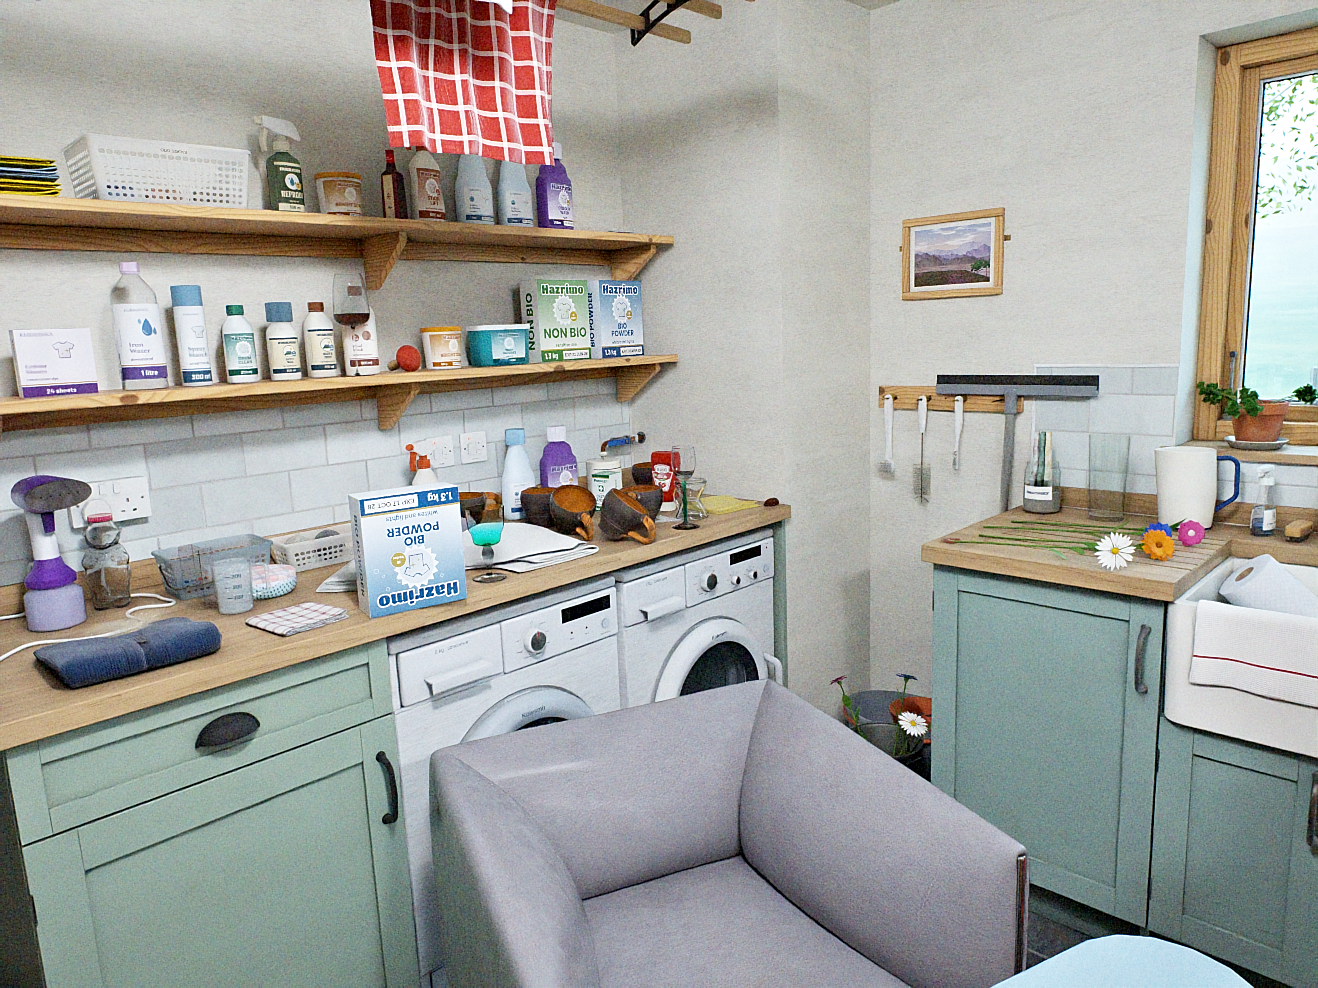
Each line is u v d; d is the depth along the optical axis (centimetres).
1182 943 191.8
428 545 169.7
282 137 194.5
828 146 255.6
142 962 143.3
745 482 265.7
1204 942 182.5
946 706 216.0
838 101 257.1
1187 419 230.8
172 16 189.3
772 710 168.2
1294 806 168.2
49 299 178.4
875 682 298.7
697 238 264.5
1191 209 216.6
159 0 187.3
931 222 258.9
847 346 272.0
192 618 170.2
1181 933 185.4
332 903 166.2
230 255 201.9
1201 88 213.4
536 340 246.7
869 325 279.7
